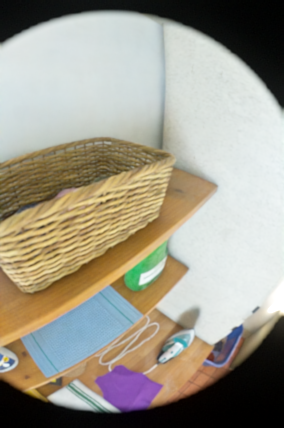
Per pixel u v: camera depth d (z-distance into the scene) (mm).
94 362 675
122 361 682
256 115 292
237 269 497
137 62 375
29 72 235
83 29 234
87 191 172
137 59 369
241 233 457
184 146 516
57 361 366
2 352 289
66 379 569
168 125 526
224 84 319
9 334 148
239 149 380
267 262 392
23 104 265
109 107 398
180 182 474
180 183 468
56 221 168
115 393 509
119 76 368
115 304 551
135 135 500
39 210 147
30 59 218
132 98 429
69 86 306
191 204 380
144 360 679
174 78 424
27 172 302
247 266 461
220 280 568
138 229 312
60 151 369
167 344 691
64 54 254
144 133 522
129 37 311
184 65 373
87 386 544
